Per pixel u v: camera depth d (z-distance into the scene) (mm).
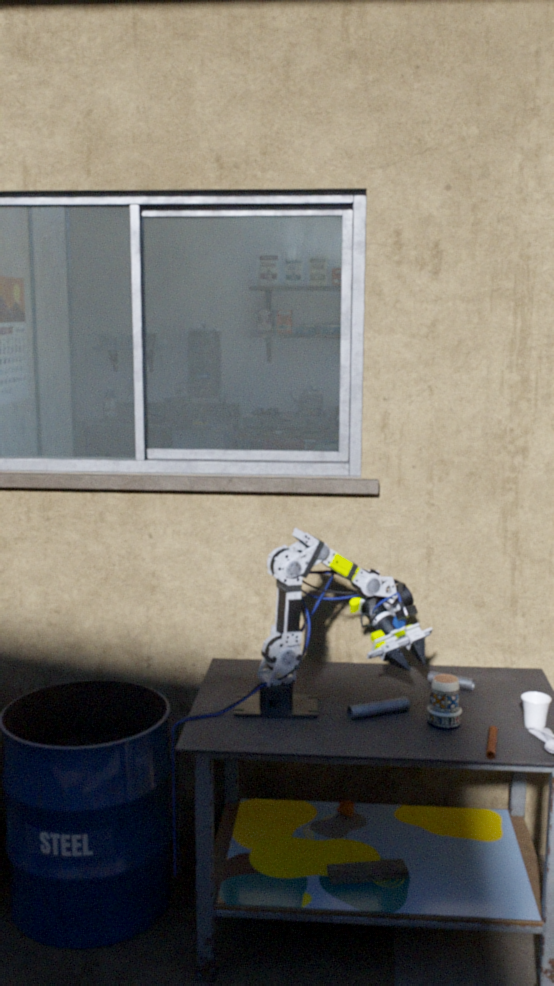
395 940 2540
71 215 6829
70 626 2935
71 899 2471
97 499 2857
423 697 2556
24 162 2699
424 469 2763
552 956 2304
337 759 2258
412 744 2280
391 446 2758
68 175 2696
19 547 2903
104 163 2682
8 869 2856
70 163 2689
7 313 3570
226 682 2655
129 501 2850
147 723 2793
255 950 2499
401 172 2623
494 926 2304
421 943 2529
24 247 3752
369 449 2765
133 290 2772
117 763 2439
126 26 2613
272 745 2273
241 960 2461
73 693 2819
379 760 2250
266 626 2885
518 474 2744
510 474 2745
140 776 2491
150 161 2671
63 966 2436
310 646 2885
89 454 6572
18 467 2890
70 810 2420
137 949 2502
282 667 2431
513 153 2591
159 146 2662
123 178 2685
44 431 4035
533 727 2311
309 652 2888
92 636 2935
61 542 2889
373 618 2520
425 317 2687
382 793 2950
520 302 2659
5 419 3580
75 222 6835
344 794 2961
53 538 2889
